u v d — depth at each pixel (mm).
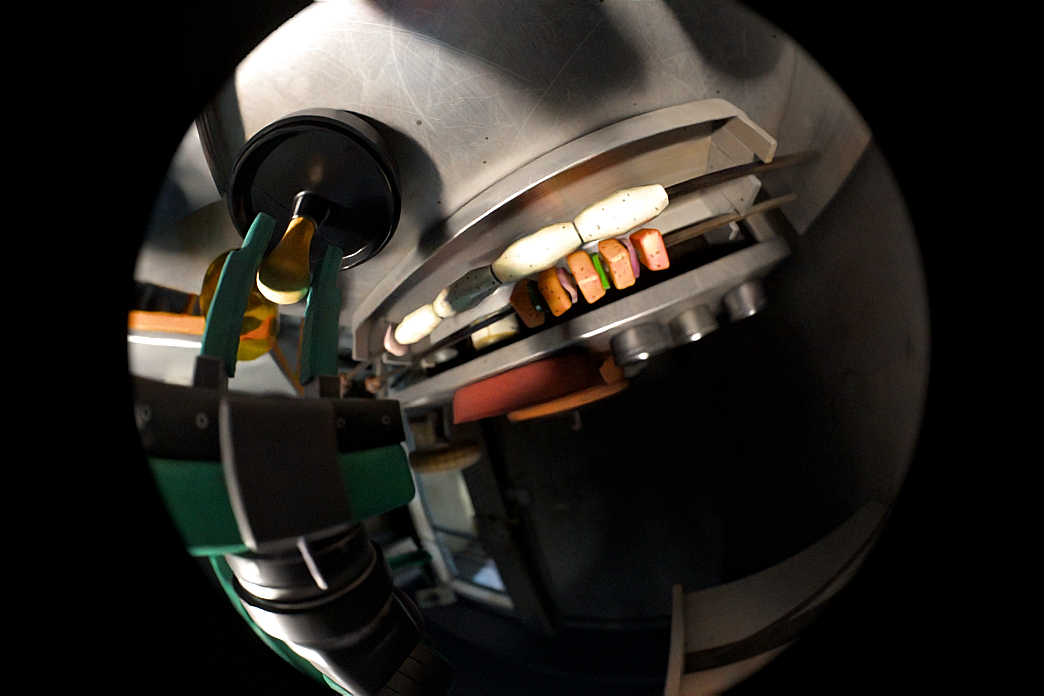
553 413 510
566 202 174
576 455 1106
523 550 1063
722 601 68
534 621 842
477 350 429
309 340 65
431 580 351
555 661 481
